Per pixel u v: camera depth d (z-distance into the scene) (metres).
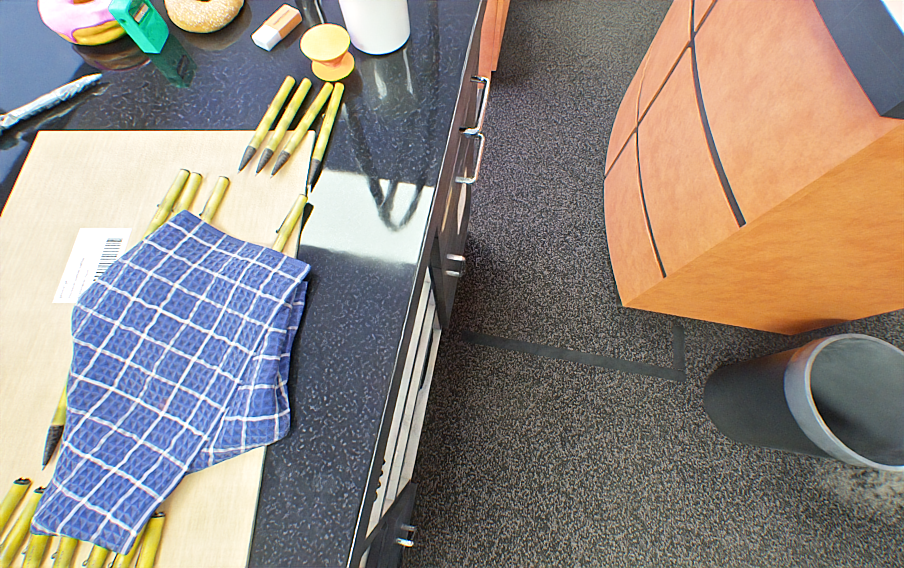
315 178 0.400
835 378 0.991
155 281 0.329
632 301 1.135
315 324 0.347
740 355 1.227
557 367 1.220
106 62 0.457
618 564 1.043
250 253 0.357
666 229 0.917
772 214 0.639
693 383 1.200
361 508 0.300
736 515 1.079
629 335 1.253
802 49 0.550
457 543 1.063
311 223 0.382
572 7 1.764
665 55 0.986
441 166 0.406
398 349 0.341
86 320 0.316
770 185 0.622
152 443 0.302
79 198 0.390
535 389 1.199
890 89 0.424
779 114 0.593
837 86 0.506
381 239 0.375
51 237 0.375
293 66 0.452
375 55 0.457
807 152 0.556
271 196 0.388
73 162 0.404
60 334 0.342
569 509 1.088
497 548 1.058
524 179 1.456
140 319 0.322
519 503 1.094
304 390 0.328
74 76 0.450
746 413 0.998
